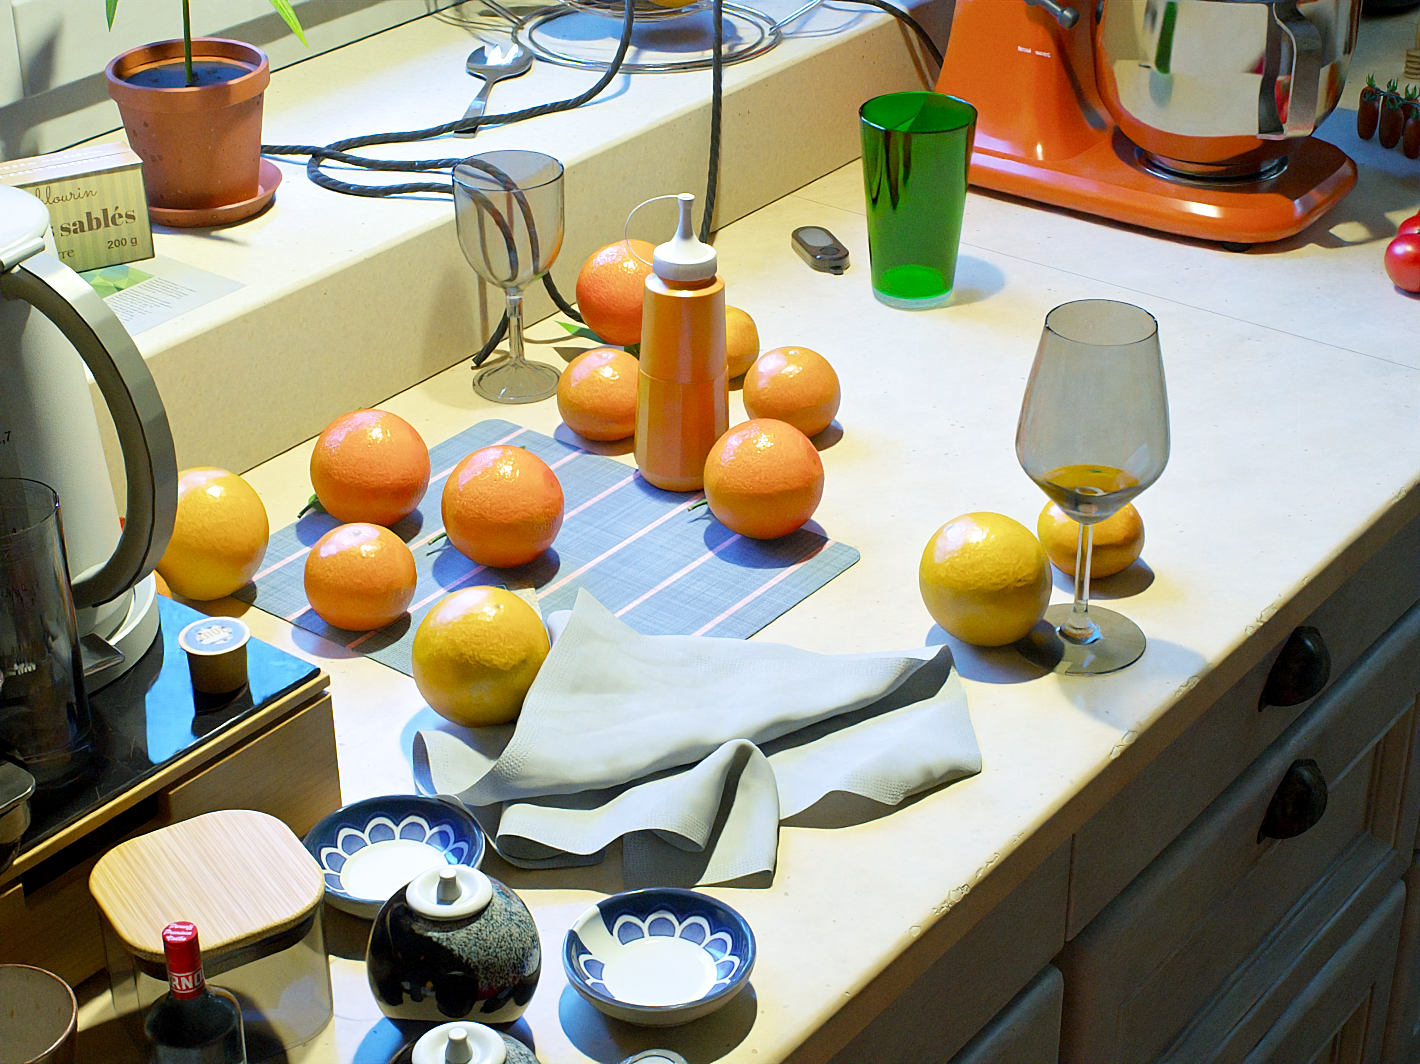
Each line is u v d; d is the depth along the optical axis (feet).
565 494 5.495
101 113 6.311
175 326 5.342
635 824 4.274
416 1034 3.849
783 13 7.143
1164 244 6.680
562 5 7.180
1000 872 4.379
